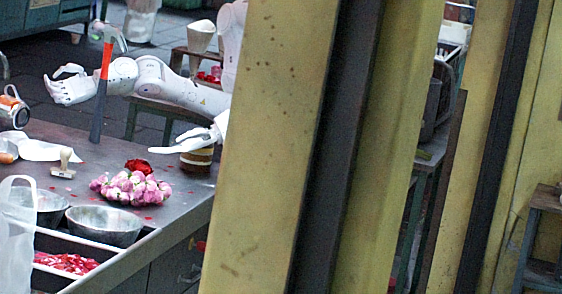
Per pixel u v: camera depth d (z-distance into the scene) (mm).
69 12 10669
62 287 2868
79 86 3961
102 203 3370
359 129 1987
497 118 4696
